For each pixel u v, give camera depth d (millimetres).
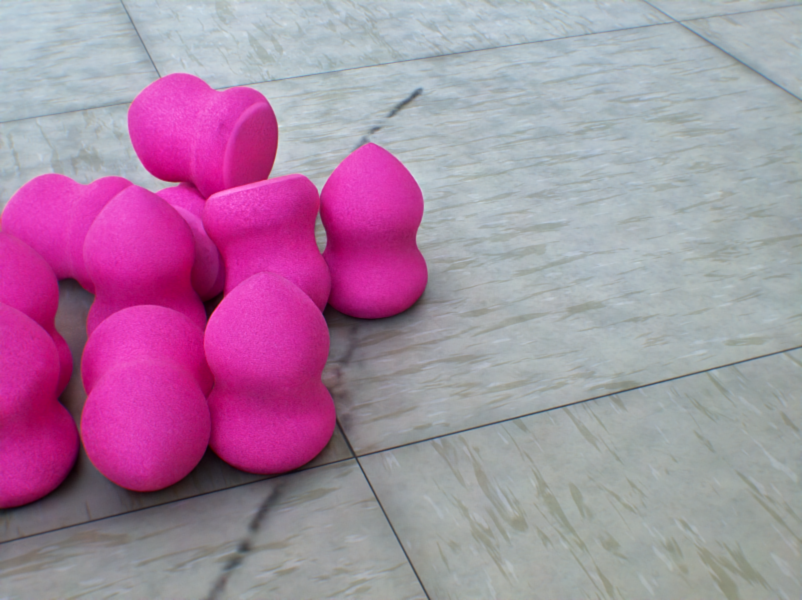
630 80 661
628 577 353
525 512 377
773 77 664
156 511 378
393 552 363
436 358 445
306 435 385
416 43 708
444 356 446
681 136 602
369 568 357
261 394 374
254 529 371
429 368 440
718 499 381
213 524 373
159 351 381
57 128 615
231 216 425
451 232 523
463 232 523
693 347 450
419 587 351
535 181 562
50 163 581
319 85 657
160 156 461
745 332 458
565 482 388
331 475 392
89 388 391
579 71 672
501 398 425
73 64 686
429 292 483
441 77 666
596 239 517
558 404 422
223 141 447
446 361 444
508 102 637
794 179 562
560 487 386
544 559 360
